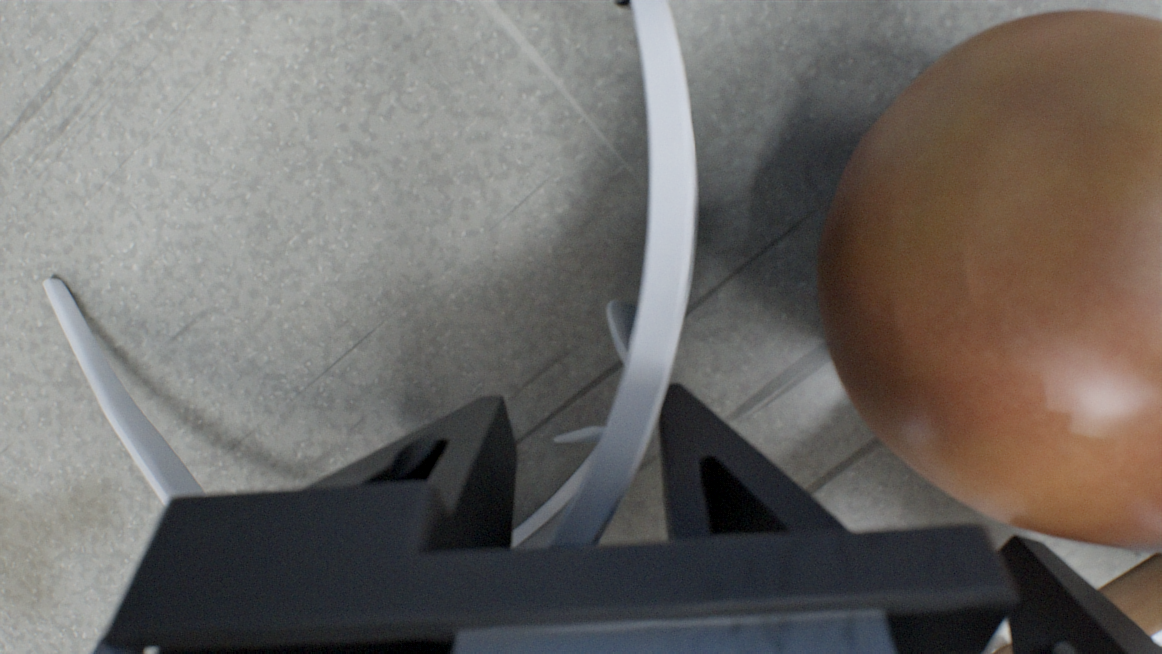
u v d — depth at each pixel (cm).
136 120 18.0
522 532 17.4
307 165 17.4
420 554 7.3
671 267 10.3
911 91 10.9
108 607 20.1
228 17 17.2
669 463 11.0
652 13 10.7
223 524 7.9
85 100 18.1
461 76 16.5
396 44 16.7
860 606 6.6
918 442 10.3
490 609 6.8
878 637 6.5
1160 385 8.2
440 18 16.4
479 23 16.3
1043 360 8.5
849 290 10.7
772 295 16.1
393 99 16.9
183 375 18.7
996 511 10.5
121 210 18.4
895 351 9.9
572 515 10.9
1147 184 8.3
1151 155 8.3
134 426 17.4
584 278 16.7
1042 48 9.4
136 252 18.5
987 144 9.1
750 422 16.5
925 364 9.5
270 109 17.4
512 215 16.8
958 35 14.8
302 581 7.3
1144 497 8.8
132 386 19.0
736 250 16.1
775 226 15.9
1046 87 9.0
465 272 17.1
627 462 10.6
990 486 9.8
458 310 17.3
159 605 7.2
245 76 17.4
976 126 9.3
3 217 19.0
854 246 10.5
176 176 18.0
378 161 17.1
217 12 17.3
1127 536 9.6
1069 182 8.5
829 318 11.7
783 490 10.4
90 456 19.5
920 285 9.3
